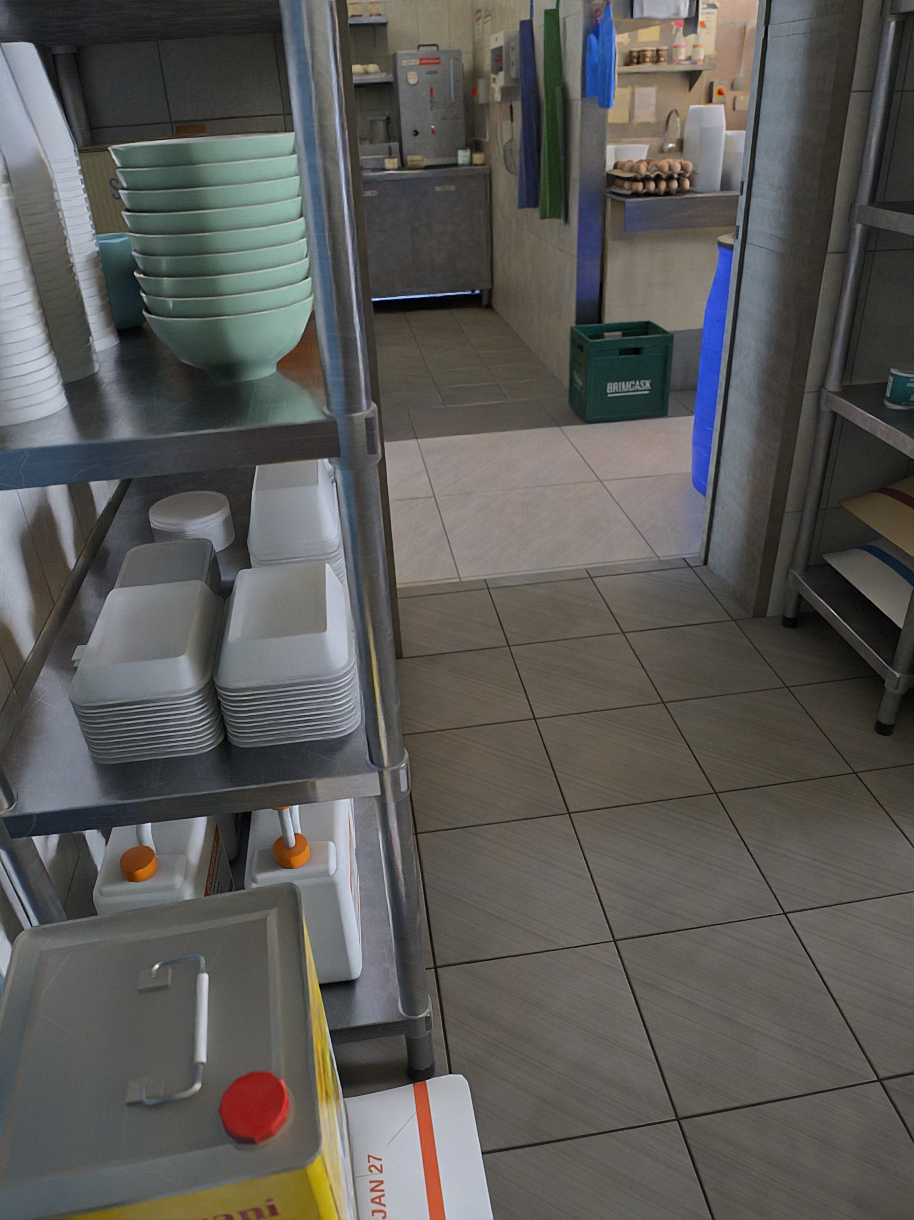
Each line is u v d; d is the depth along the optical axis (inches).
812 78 64.71
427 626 88.70
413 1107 36.83
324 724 36.60
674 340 148.12
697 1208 40.94
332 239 24.37
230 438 26.94
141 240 27.79
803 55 65.46
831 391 72.37
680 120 223.83
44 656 45.60
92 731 35.13
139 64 55.83
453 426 142.02
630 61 211.41
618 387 137.25
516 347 184.80
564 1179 42.49
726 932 54.87
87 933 27.03
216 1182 20.24
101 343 36.75
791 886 57.77
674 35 213.12
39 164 29.47
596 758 70.01
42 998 25.01
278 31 54.30
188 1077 22.77
